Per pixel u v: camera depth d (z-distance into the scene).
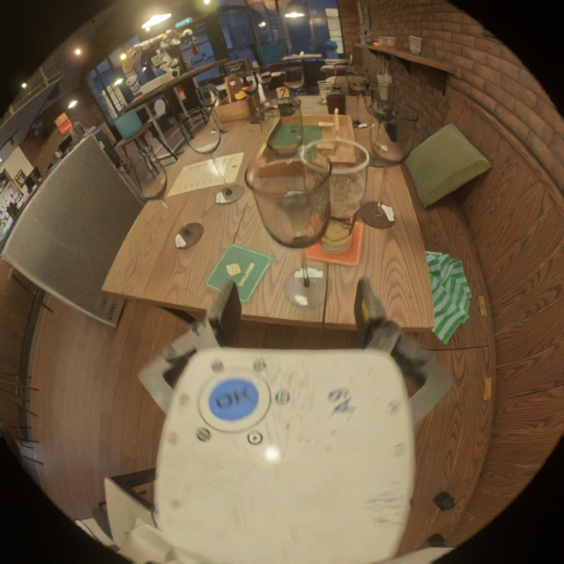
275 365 0.088
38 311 1.578
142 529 0.145
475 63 0.273
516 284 0.386
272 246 0.386
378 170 0.447
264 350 1.043
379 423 0.061
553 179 0.182
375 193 0.411
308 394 0.074
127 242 0.482
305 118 0.572
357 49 2.146
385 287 0.315
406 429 0.058
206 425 0.065
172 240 0.444
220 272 0.377
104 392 1.019
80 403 0.980
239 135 0.648
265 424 0.065
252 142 0.599
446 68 0.466
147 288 0.393
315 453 0.054
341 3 1.250
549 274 0.239
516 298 0.381
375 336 0.105
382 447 0.053
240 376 0.084
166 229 0.467
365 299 0.126
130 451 0.809
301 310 0.322
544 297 0.256
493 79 0.238
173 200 0.521
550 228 0.225
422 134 1.133
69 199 0.784
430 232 0.686
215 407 0.071
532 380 0.233
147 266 0.422
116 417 0.928
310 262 0.358
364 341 0.126
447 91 0.617
